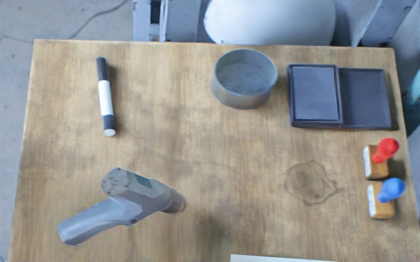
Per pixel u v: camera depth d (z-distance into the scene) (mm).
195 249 746
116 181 631
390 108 823
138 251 745
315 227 757
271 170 787
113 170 633
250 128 810
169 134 807
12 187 1640
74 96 828
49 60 851
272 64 808
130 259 741
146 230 755
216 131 808
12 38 1827
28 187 777
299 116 801
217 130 809
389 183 710
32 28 1841
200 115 818
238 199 771
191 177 783
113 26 1845
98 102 825
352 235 753
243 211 765
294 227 757
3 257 1565
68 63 849
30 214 763
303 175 784
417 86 829
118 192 627
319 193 775
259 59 826
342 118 798
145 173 785
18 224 757
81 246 747
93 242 749
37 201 769
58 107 822
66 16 1858
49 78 839
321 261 739
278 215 763
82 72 843
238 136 806
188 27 878
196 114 818
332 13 979
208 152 797
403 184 708
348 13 1487
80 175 783
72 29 1840
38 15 1859
